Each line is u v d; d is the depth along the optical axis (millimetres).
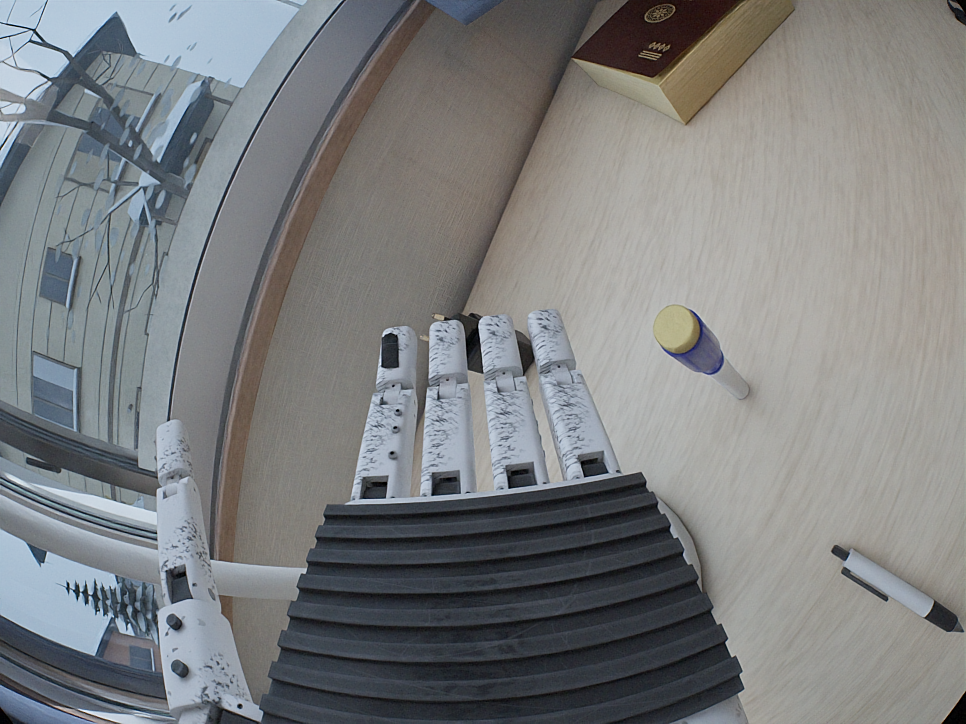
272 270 278
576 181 320
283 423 341
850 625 77
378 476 102
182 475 99
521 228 364
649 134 264
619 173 283
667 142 249
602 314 270
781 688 89
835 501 117
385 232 345
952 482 54
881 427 105
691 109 223
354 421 386
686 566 51
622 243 268
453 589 56
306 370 341
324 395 359
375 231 339
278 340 318
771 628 116
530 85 372
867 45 83
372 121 299
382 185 327
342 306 344
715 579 156
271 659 404
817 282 150
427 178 349
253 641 378
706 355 109
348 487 405
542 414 290
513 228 374
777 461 152
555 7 345
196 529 82
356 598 56
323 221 309
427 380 422
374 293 358
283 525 369
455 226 383
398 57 268
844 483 115
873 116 103
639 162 268
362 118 275
